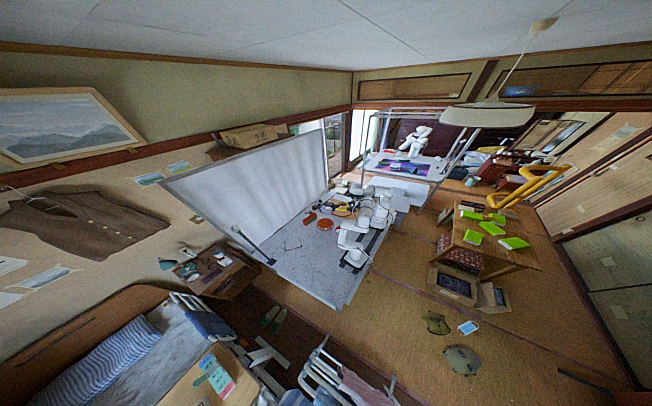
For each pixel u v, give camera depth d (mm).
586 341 1318
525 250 1383
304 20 567
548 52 1608
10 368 888
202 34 642
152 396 975
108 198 972
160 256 1339
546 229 2297
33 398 945
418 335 1402
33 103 645
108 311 1147
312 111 2103
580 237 1889
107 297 1163
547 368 1207
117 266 1137
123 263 1158
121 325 1252
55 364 1032
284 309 1605
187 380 812
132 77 865
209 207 885
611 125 2113
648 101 1549
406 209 2102
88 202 878
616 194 1722
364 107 2821
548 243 2104
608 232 1672
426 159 2665
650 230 1411
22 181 726
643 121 1799
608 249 1610
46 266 888
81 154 813
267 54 1048
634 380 1133
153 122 996
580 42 1265
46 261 881
